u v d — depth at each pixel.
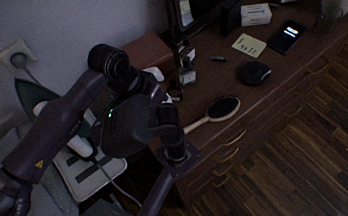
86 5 0.717
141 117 0.301
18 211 0.323
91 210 0.815
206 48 0.890
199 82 0.821
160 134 0.309
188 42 0.780
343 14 0.870
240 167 1.545
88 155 0.665
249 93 0.786
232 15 0.844
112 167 0.706
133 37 0.912
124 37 0.886
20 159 0.321
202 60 0.865
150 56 0.787
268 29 0.910
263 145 1.601
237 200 1.454
